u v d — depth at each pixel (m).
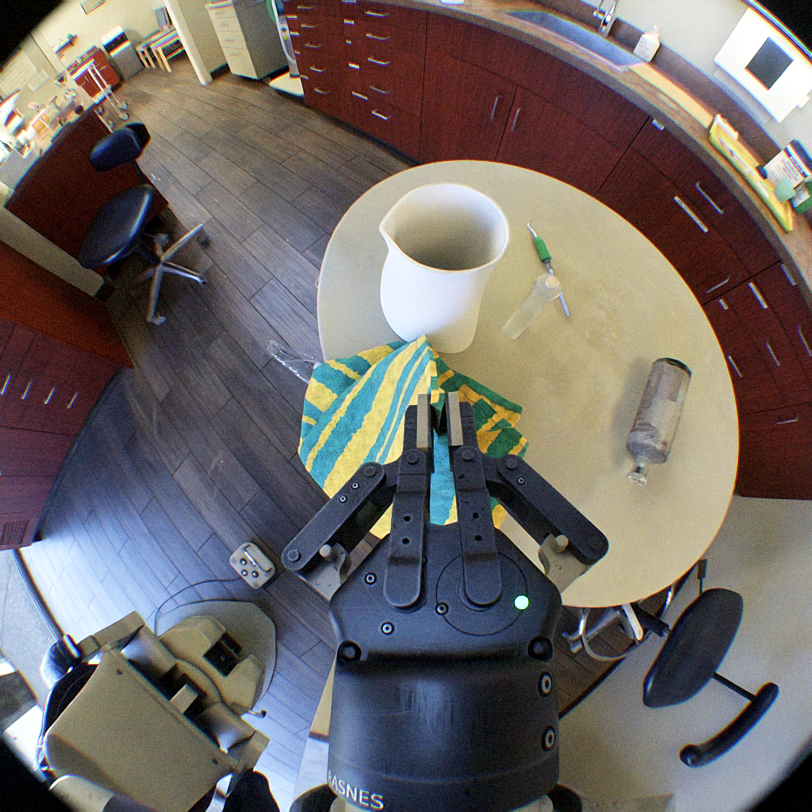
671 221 0.648
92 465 1.102
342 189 1.337
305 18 0.696
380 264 0.365
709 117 0.432
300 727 0.949
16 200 0.426
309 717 0.964
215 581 1.053
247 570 1.048
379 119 1.151
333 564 0.117
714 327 0.758
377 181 1.348
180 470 1.124
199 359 1.196
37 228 0.619
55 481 1.038
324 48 0.855
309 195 1.329
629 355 0.358
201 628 0.715
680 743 0.403
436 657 0.082
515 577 0.099
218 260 1.269
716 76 0.328
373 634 0.091
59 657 0.315
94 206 0.841
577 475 0.334
